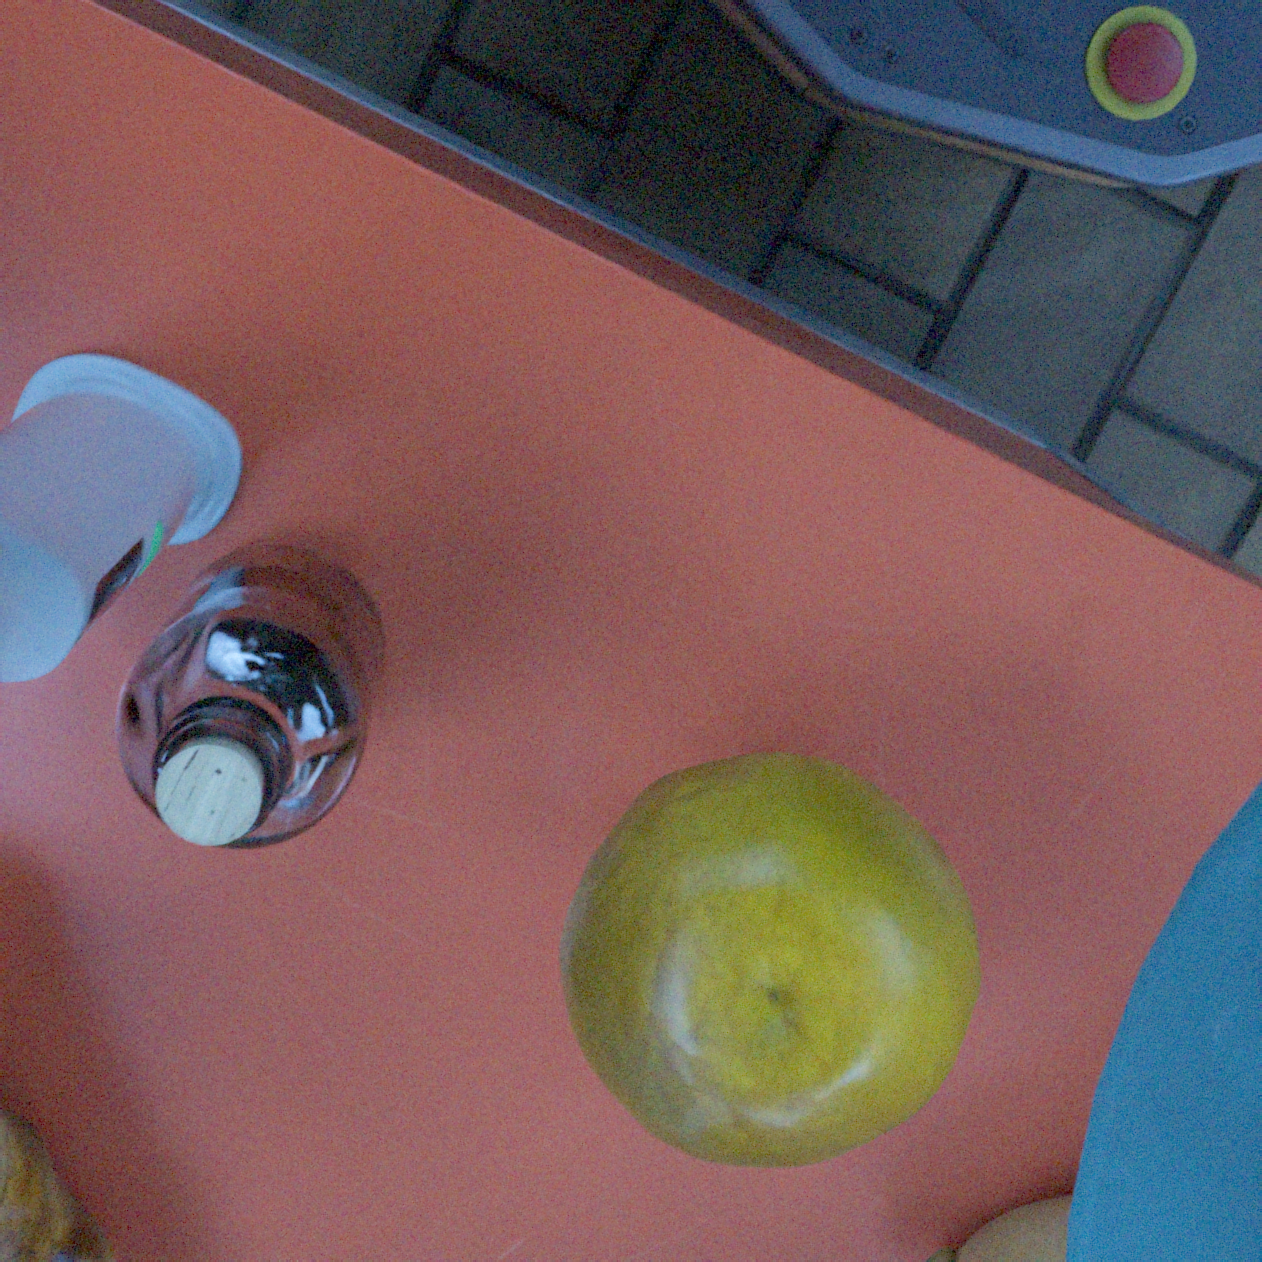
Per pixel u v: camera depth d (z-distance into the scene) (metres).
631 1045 0.389
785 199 1.294
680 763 0.457
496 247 0.435
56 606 0.312
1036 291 1.310
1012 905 0.466
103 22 0.423
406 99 1.275
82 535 0.330
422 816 0.458
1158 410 1.328
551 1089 0.471
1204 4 1.030
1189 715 0.459
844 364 0.922
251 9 1.261
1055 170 1.126
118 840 0.457
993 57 1.031
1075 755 0.460
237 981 0.464
